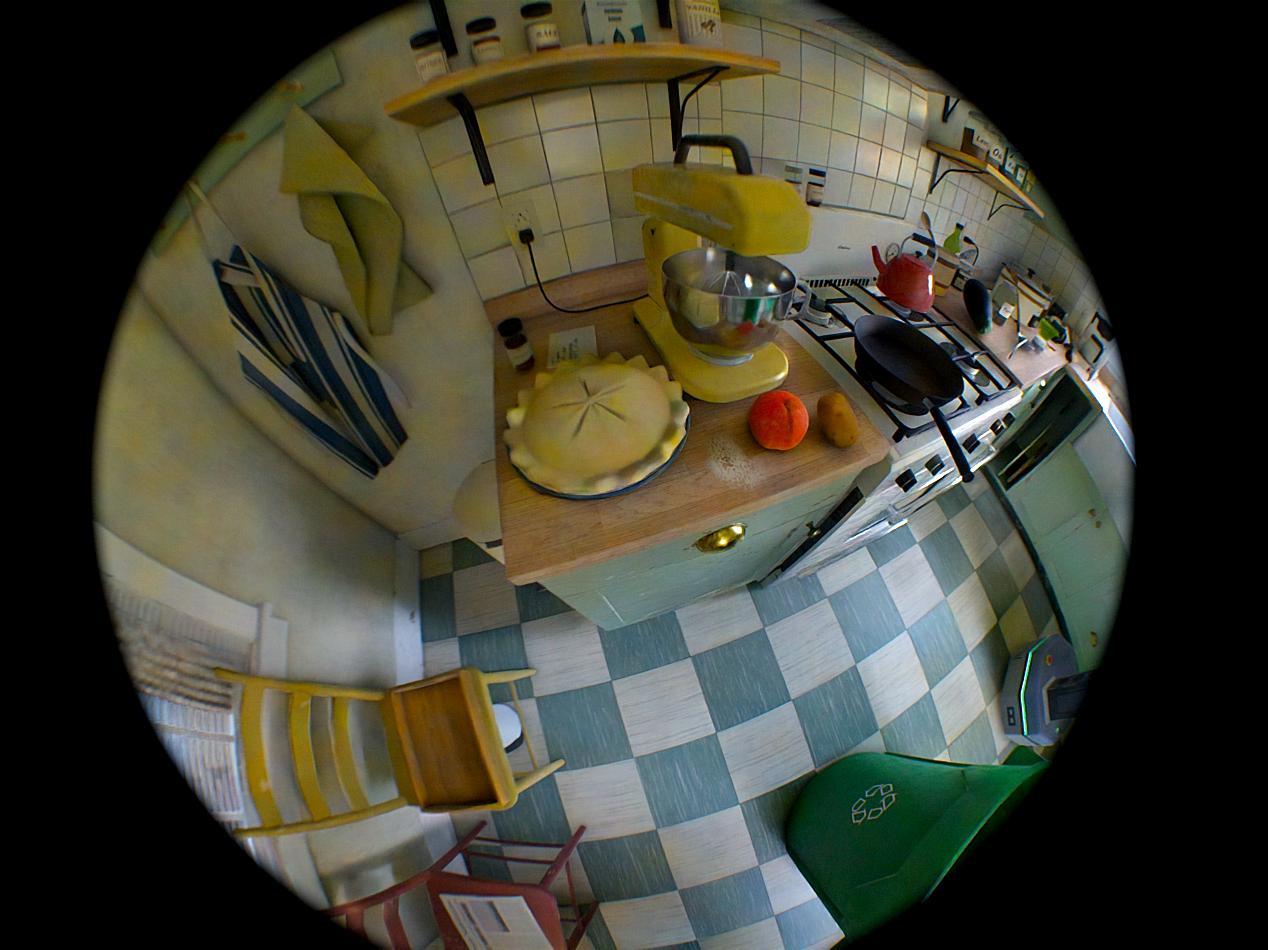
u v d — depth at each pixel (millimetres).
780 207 248
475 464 1113
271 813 191
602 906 538
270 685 381
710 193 269
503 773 571
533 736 963
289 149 181
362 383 691
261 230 298
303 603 686
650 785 826
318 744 497
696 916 471
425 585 1342
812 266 678
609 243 624
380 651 949
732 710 936
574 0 156
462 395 864
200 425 419
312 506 845
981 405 439
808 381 494
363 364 661
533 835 735
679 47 183
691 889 554
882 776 487
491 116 335
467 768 571
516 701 872
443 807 489
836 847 373
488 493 935
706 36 186
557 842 717
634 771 862
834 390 477
